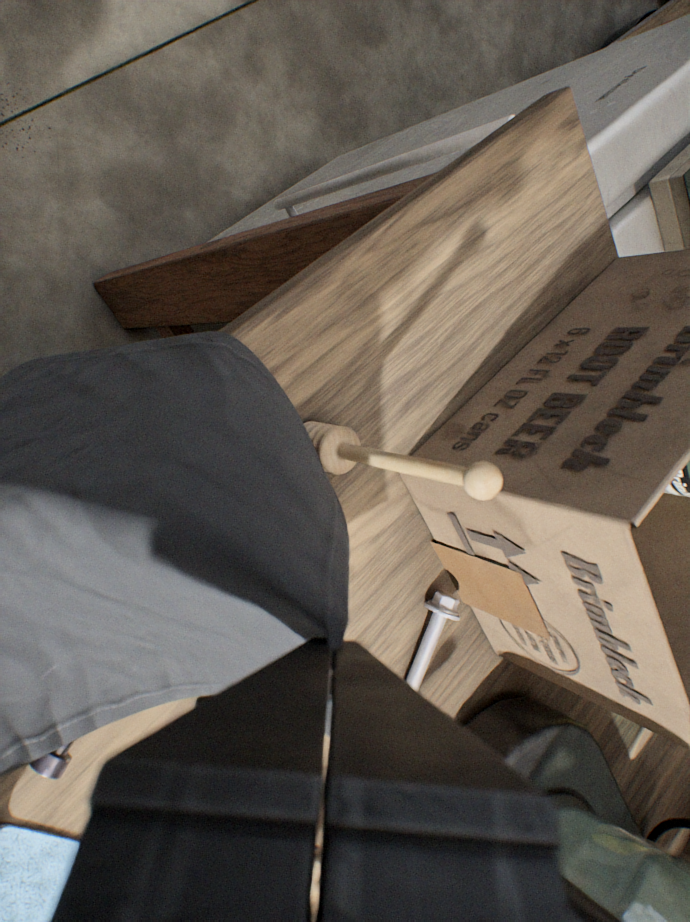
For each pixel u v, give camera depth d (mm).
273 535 178
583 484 252
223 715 94
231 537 174
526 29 1559
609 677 307
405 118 1396
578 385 310
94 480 197
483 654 386
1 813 241
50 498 193
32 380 289
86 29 1027
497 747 354
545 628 317
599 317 353
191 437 222
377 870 68
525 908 66
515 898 67
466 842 70
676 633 344
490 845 70
